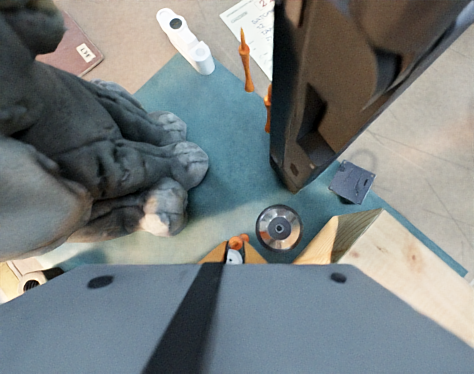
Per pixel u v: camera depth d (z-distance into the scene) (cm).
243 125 21.9
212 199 21.0
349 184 19.8
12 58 6.5
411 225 20.2
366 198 20.7
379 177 21.0
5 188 7.8
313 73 5.7
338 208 20.6
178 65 23.0
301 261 17.4
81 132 10.6
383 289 6.6
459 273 19.6
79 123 10.7
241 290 5.9
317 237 19.2
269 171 21.2
